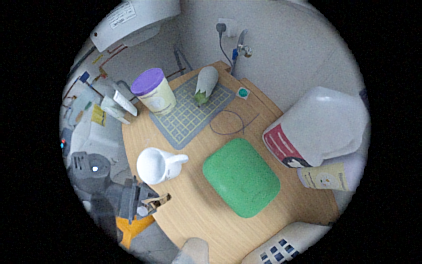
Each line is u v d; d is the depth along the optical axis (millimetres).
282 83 264
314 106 97
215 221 188
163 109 291
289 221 163
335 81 106
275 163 253
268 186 162
